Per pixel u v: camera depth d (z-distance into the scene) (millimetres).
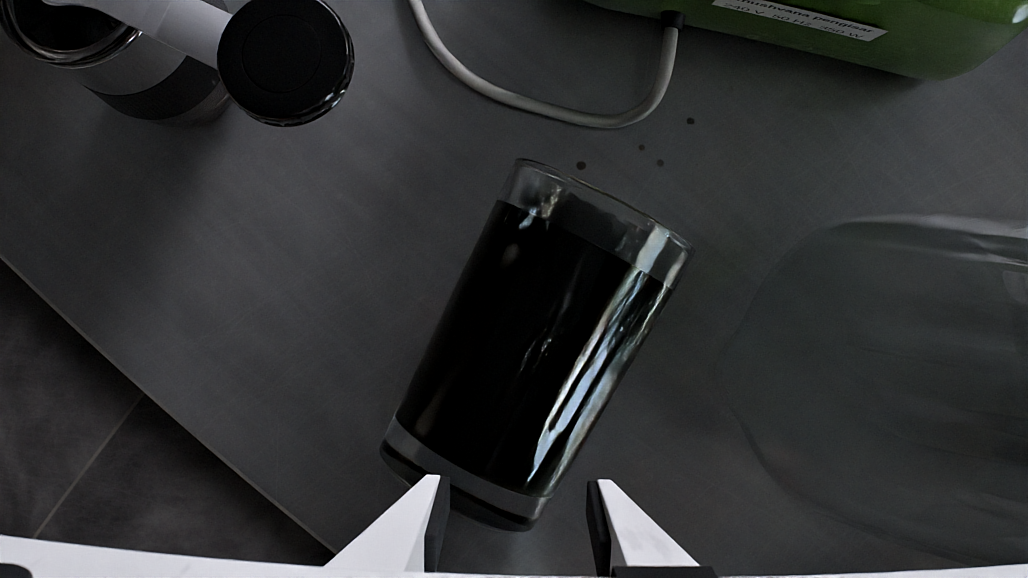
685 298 359
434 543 151
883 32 300
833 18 298
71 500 1131
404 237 355
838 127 363
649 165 359
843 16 299
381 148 355
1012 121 366
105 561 79
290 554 1143
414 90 356
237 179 352
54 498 1130
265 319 353
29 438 1129
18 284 1130
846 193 363
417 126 356
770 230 361
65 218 349
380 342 354
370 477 354
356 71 355
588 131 358
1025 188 366
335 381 354
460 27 356
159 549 1136
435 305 355
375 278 354
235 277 352
